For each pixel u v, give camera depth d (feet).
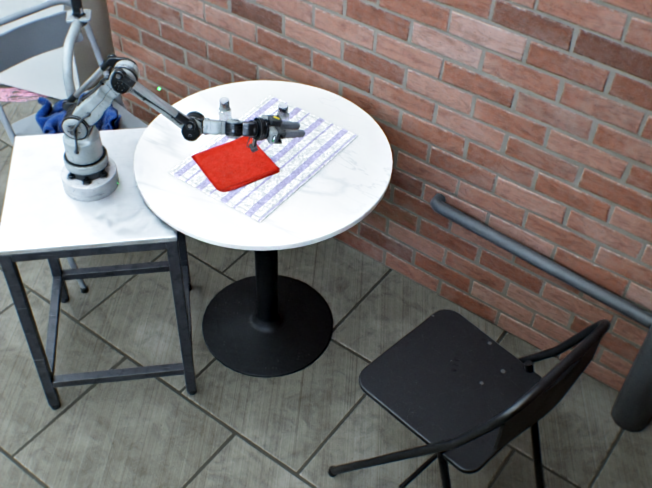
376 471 8.000
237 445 8.164
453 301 9.486
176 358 8.875
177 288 7.406
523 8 6.895
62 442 8.132
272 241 6.791
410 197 8.960
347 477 7.948
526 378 6.974
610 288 7.991
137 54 10.511
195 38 9.648
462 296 9.346
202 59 9.795
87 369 8.744
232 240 6.788
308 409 8.472
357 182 7.327
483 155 8.026
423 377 6.954
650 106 6.693
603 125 7.054
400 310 9.418
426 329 7.312
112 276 9.668
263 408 8.465
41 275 9.647
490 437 6.569
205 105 8.055
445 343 7.210
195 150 7.576
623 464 8.124
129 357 8.872
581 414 8.510
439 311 7.460
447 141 8.199
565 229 7.932
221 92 8.211
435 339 7.237
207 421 8.345
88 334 9.068
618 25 6.470
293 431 8.289
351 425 8.350
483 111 7.730
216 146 7.542
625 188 7.259
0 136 11.395
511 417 5.554
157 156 7.503
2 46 8.779
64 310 9.296
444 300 9.542
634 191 7.226
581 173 7.464
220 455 8.082
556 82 7.094
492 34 7.203
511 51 7.183
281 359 8.846
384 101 8.421
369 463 7.242
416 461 8.086
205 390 8.595
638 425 8.305
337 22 8.196
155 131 7.754
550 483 7.957
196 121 6.742
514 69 7.273
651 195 7.154
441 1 7.332
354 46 8.249
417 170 8.674
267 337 9.015
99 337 9.048
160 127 7.798
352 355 8.964
